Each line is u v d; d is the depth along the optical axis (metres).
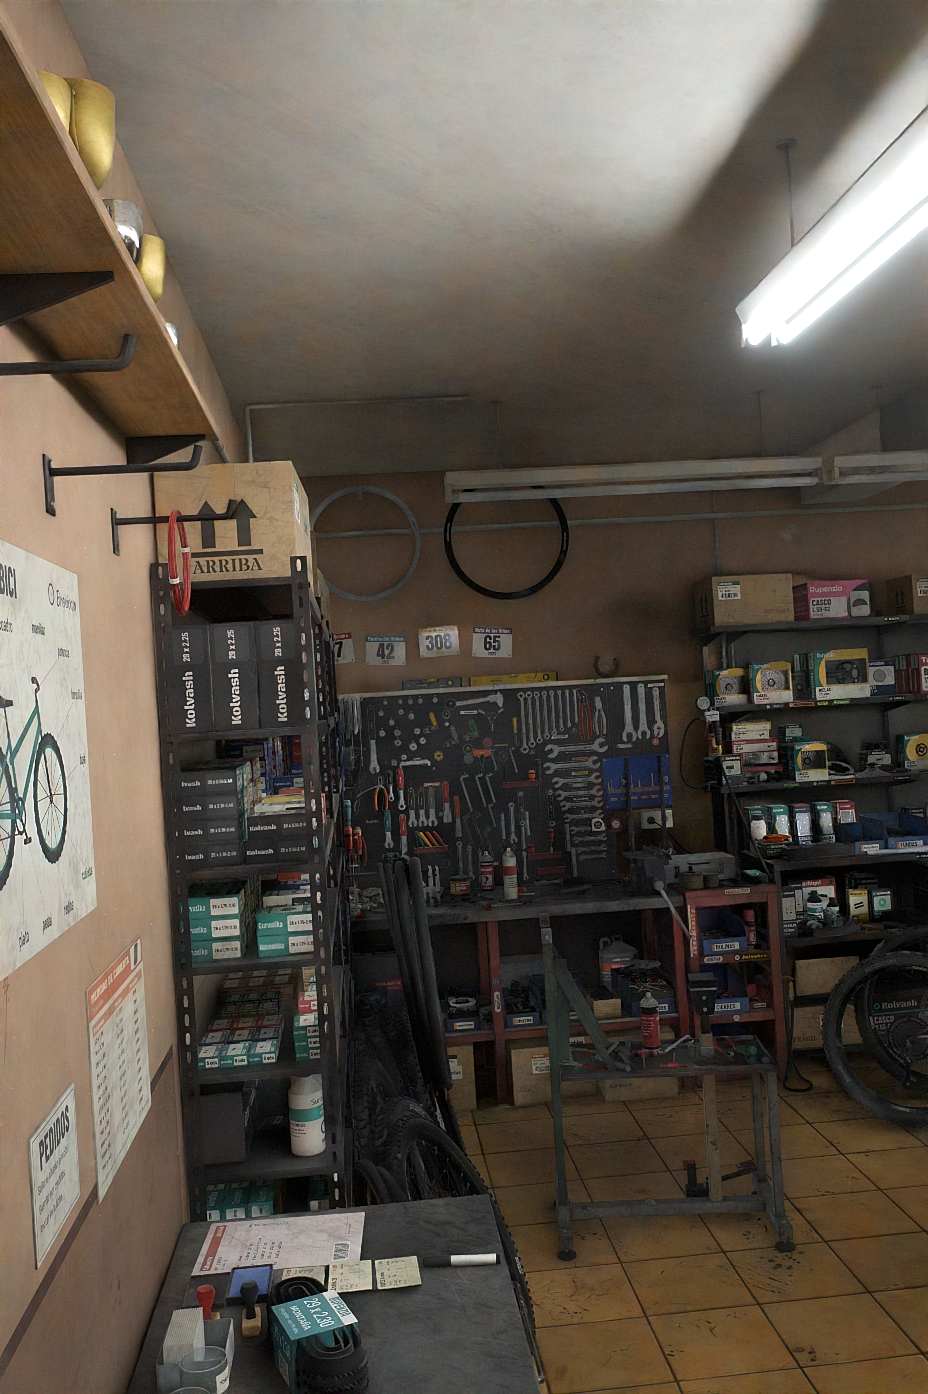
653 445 5.756
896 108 2.461
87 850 1.745
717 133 2.524
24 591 1.493
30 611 1.515
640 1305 3.598
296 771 3.926
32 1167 1.375
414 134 2.444
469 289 3.394
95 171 1.560
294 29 2.040
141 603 2.333
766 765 6.010
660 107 2.395
